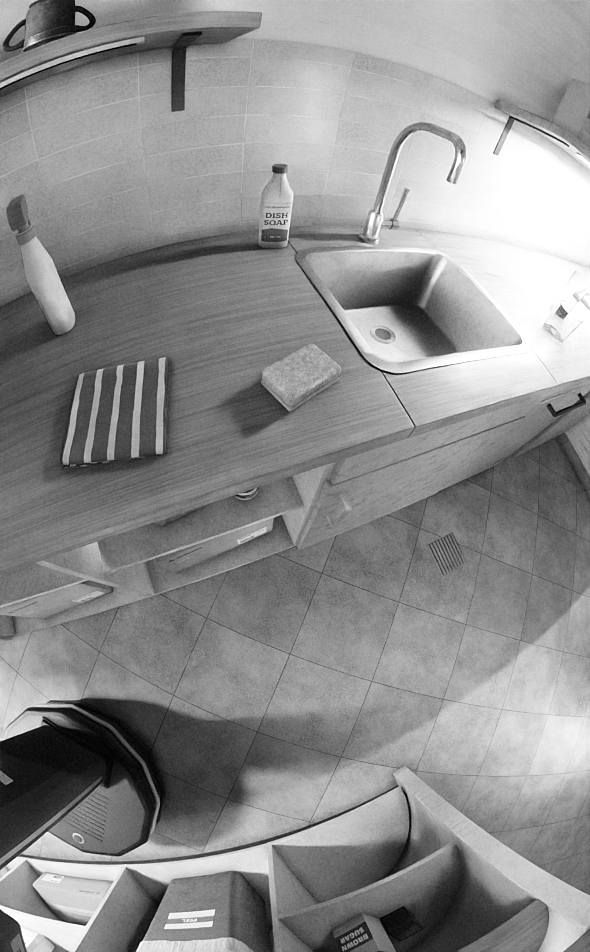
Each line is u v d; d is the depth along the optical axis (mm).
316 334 507
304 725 996
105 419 384
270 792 859
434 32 212
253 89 317
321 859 668
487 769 961
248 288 536
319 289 558
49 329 443
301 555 1259
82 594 851
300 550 1266
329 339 506
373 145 502
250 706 999
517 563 1381
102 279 510
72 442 360
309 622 1160
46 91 142
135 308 483
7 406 372
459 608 1259
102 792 571
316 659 1107
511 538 1429
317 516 802
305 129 433
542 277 839
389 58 288
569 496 1602
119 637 1012
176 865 564
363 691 1078
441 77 332
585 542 1496
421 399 485
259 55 248
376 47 261
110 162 345
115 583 711
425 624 1214
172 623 1076
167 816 733
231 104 336
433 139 500
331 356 491
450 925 274
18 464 343
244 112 361
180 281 525
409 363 510
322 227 683
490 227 824
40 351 421
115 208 439
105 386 403
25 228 263
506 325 648
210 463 392
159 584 1028
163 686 972
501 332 669
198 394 428
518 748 1008
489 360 560
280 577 1213
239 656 1070
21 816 221
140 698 934
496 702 1101
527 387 552
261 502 799
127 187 412
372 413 458
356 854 689
